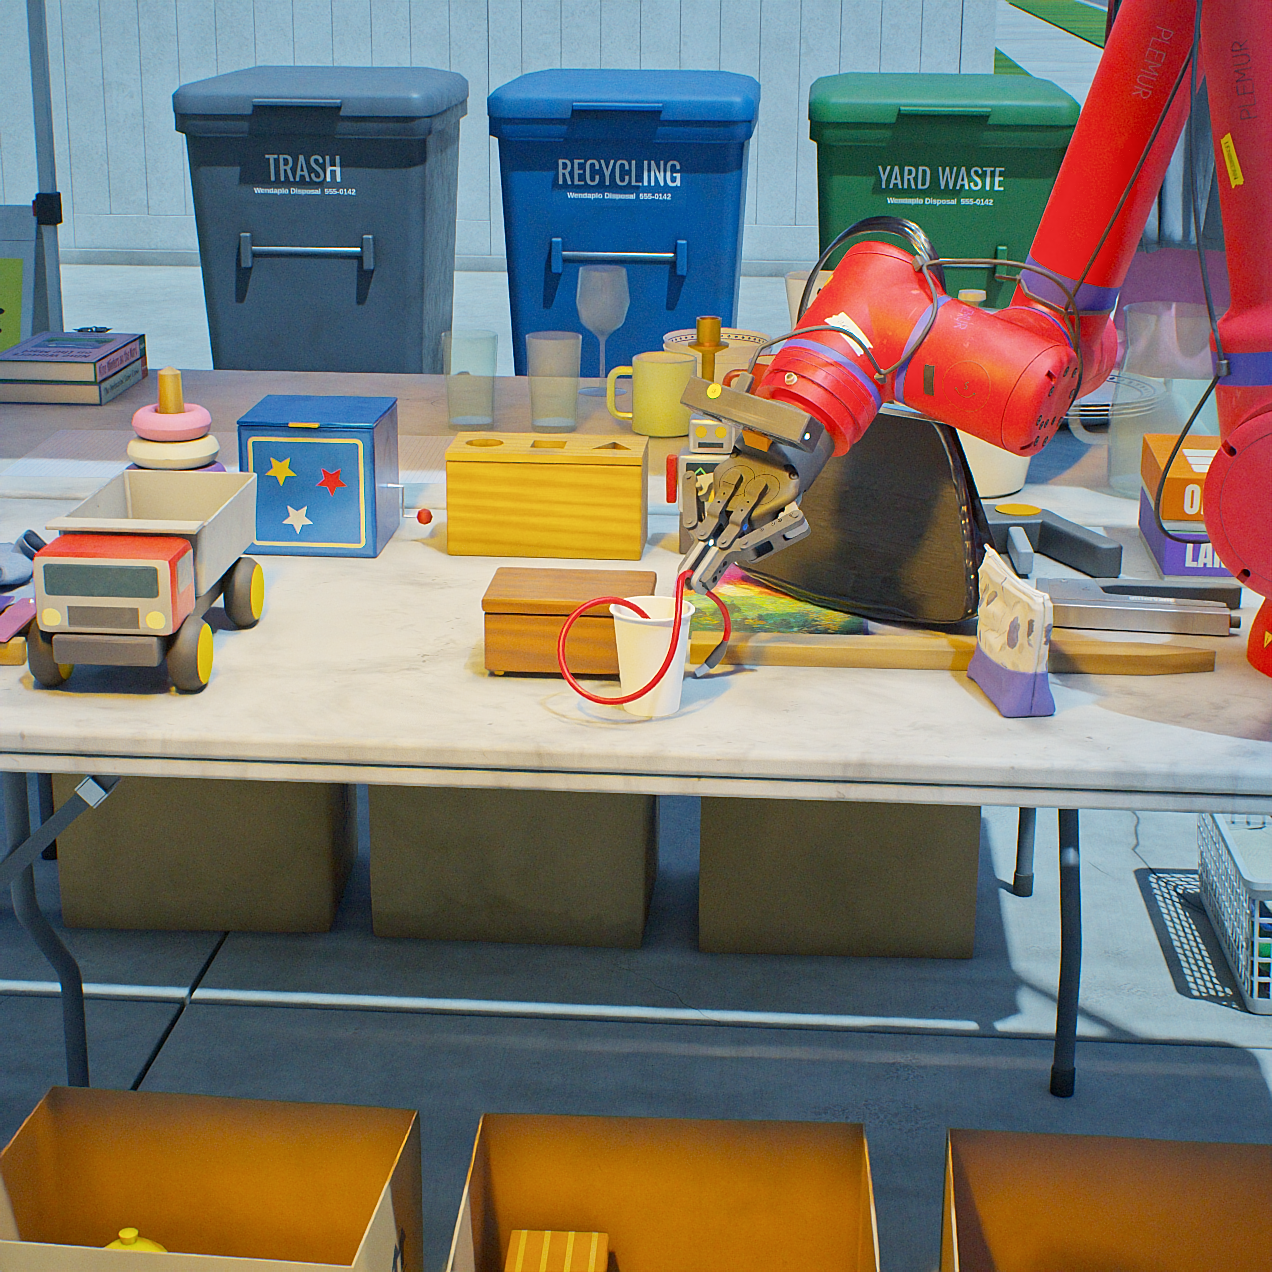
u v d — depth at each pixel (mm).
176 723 1904
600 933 3243
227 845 3255
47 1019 3027
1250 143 1764
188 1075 2884
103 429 2981
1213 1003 3094
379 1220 2146
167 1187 2375
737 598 2258
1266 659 2040
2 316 5035
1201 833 3371
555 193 5294
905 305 1979
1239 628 2153
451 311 5897
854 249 2029
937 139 5160
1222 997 3112
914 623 2186
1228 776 1822
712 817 3175
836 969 3188
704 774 1859
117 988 3116
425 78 5459
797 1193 2321
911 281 1999
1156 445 2421
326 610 2214
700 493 1995
